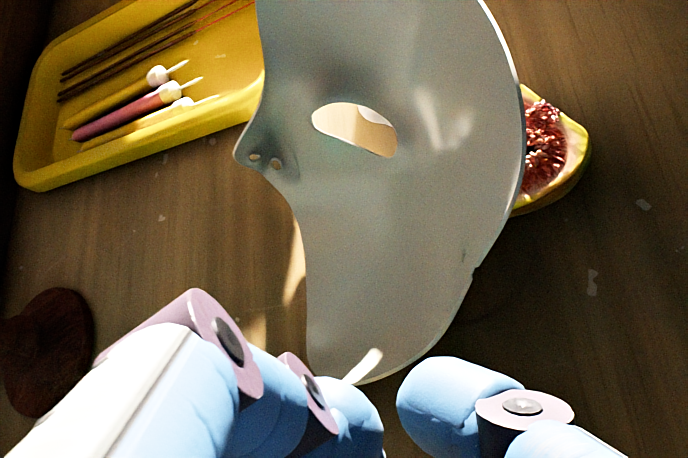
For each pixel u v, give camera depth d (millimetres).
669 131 219
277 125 300
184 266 340
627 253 213
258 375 90
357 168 266
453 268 208
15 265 443
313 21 263
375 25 248
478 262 185
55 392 351
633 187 219
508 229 240
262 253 310
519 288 230
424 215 236
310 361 262
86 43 477
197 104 369
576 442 99
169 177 376
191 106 371
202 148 368
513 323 226
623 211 218
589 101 240
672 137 218
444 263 217
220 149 358
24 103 483
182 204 360
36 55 539
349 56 260
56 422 55
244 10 390
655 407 192
